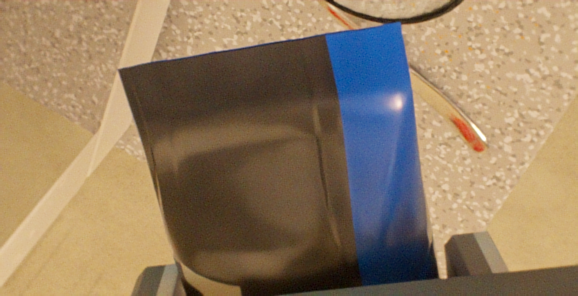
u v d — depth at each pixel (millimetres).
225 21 721
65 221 1388
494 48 660
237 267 258
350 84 264
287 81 264
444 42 670
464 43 666
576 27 634
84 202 1409
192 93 265
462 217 740
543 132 680
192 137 269
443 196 736
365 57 261
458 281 224
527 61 657
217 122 268
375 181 261
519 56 657
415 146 267
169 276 280
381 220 259
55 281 1343
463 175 720
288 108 266
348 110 265
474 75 676
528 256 1529
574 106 1696
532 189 1592
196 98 266
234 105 267
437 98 688
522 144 691
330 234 257
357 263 257
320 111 266
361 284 258
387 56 261
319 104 266
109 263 1373
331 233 257
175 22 736
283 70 263
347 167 262
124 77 264
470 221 739
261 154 265
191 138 269
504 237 1536
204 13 723
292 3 694
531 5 636
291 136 266
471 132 696
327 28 695
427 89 685
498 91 676
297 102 266
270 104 266
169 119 269
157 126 270
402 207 262
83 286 1348
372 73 263
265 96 266
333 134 265
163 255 1396
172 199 268
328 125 265
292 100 266
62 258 1361
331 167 262
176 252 268
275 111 267
